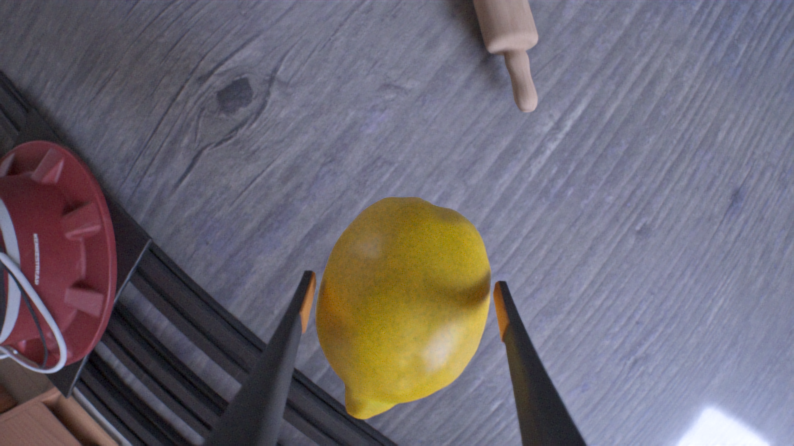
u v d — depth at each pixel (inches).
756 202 13.07
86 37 13.64
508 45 11.98
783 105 12.76
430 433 13.99
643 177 13.23
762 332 13.33
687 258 13.32
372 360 6.44
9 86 13.43
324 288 7.07
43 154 12.11
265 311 13.95
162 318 14.12
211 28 13.47
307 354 13.98
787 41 12.58
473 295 6.64
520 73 12.11
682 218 13.25
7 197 9.65
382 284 6.37
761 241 13.14
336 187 13.63
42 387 44.79
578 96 13.17
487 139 13.37
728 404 13.55
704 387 13.55
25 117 12.75
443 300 6.38
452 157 13.44
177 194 13.84
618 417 13.73
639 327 13.52
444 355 6.50
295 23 13.36
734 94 12.86
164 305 12.85
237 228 13.82
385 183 13.57
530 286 13.58
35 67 13.80
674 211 13.25
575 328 13.61
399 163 13.52
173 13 13.48
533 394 4.98
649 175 13.22
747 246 13.18
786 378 13.39
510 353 5.97
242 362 13.06
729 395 13.53
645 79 13.02
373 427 14.05
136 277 12.84
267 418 4.57
